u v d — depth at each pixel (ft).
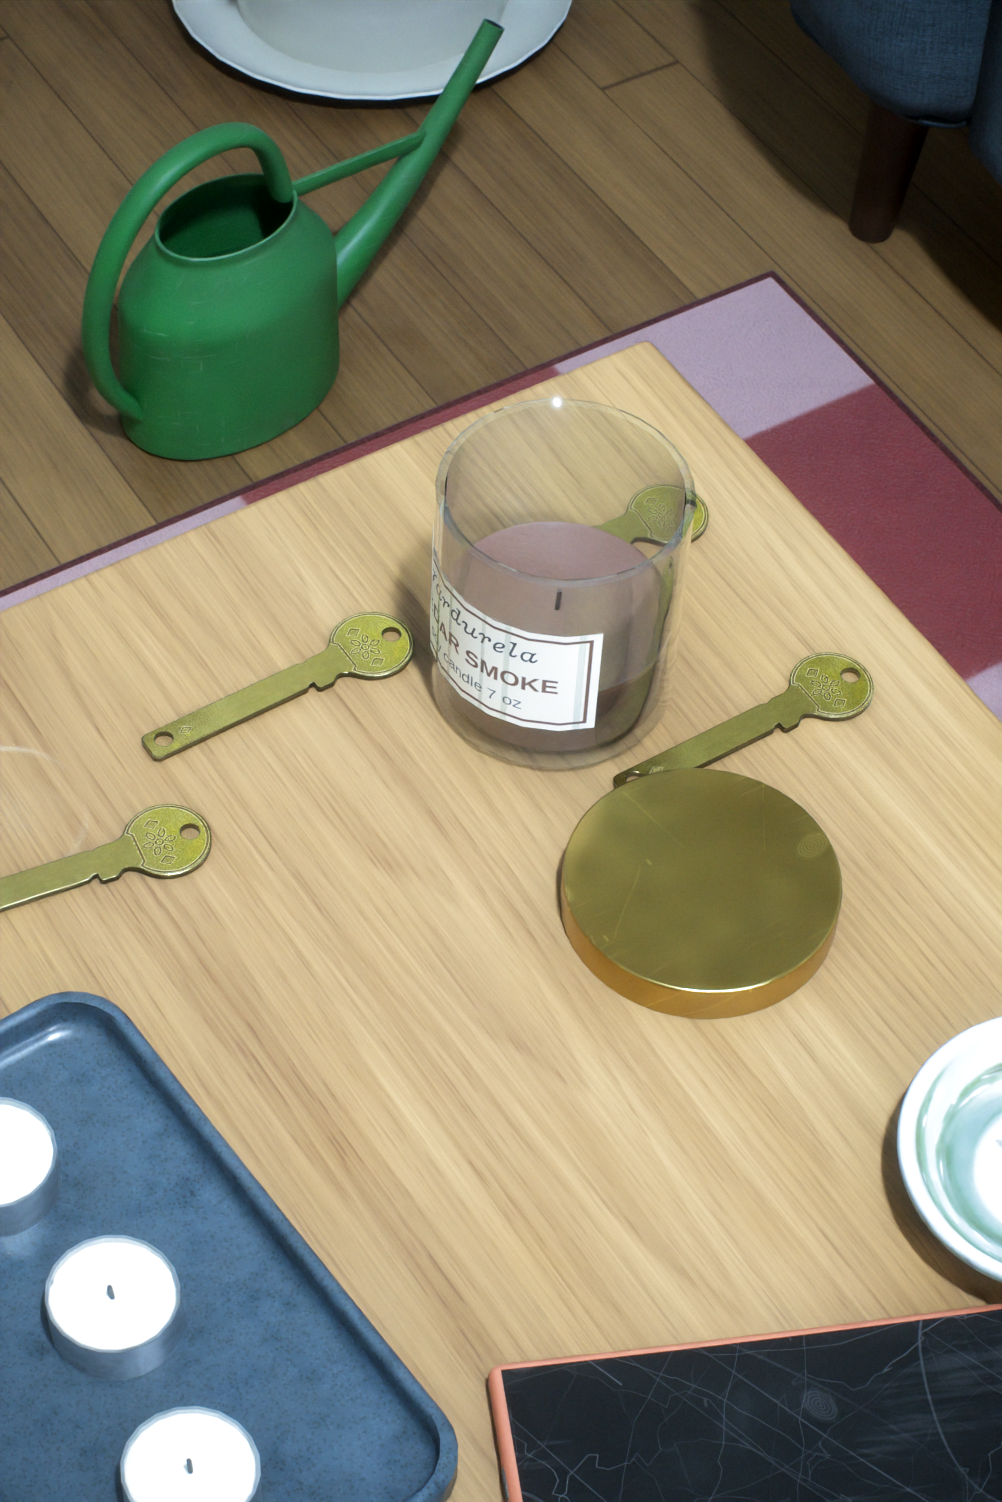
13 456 5.573
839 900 3.200
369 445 5.591
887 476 5.593
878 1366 2.881
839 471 5.595
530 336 5.810
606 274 5.925
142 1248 2.899
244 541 3.539
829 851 3.238
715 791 3.282
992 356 5.830
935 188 6.127
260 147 5.279
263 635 3.453
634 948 3.153
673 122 6.218
